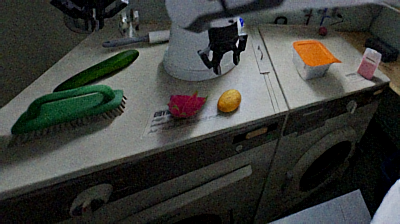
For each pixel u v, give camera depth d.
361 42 1.566
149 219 0.434
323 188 1.135
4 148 0.332
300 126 0.657
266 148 0.622
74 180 0.336
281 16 1.229
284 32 1.134
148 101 0.488
